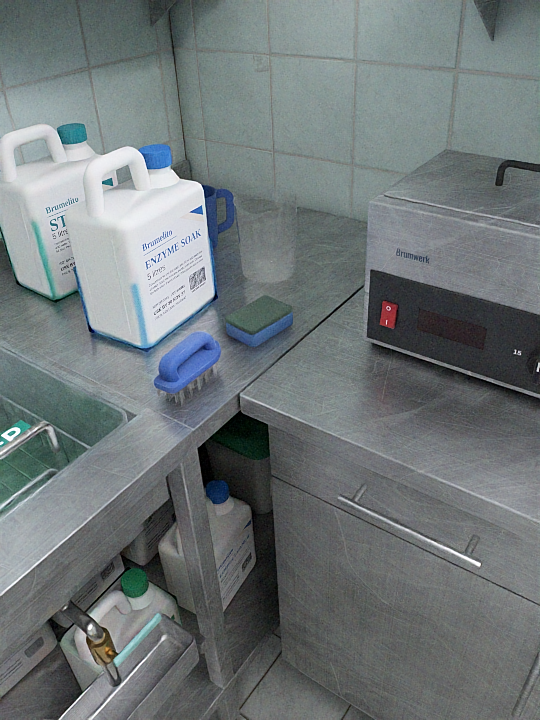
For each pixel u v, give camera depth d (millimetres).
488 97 1049
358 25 1118
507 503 674
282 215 1364
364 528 898
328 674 1209
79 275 930
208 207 1175
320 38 1173
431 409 809
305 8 1159
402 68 1111
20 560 638
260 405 837
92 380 894
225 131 1423
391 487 818
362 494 835
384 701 1131
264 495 1515
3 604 610
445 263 778
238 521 1288
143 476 738
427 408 811
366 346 934
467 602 845
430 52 1067
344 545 950
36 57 1126
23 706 1187
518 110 1030
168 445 774
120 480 727
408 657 1005
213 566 1006
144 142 1410
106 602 1059
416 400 825
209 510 1267
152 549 1444
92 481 727
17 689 1215
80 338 986
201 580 993
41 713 1175
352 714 1342
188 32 1343
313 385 861
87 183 823
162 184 921
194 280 989
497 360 801
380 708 1154
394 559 893
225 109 1391
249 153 1415
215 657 1136
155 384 824
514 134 1054
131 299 892
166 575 1294
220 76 1354
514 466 719
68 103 1215
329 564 1002
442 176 850
